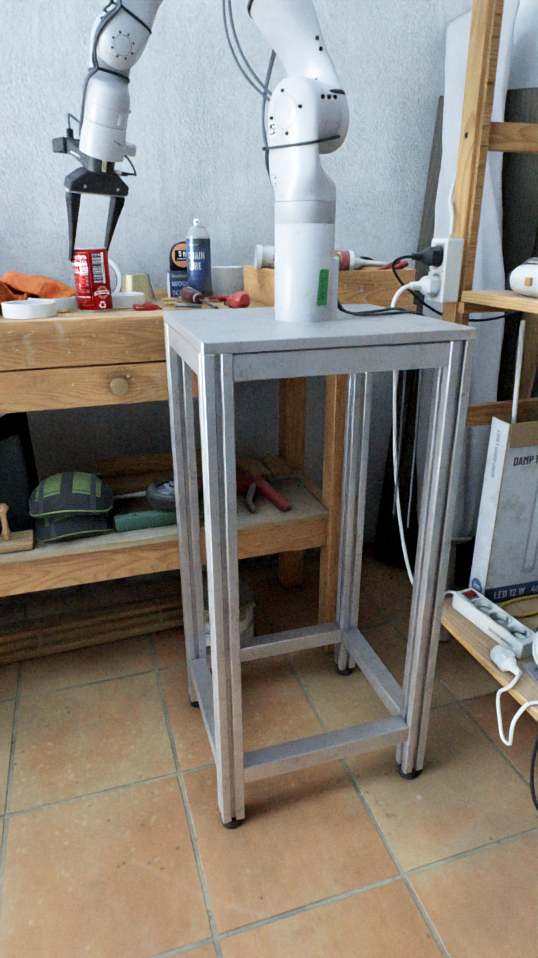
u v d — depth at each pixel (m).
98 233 1.492
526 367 1.642
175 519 1.339
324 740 1.103
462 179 1.085
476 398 1.495
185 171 1.503
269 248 1.282
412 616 1.072
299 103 0.817
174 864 1.028
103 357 1.121
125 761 1.231
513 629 1.236
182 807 1.132
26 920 0.942
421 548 1.015
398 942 0.911
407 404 1.824
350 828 1.089
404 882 0.997
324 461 1.400
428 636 1.069
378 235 1.711
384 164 1.644
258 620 1.683
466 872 1.012
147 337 1.132
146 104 1.428
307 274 0.903
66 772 1.206
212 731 1.124
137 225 1.515
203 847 1.056
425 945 0.907
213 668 0.977
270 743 1.274
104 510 1.271
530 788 1.077
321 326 0.888
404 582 1.865
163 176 1.493
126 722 1.330
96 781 1.186
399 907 0.959
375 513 2.054
